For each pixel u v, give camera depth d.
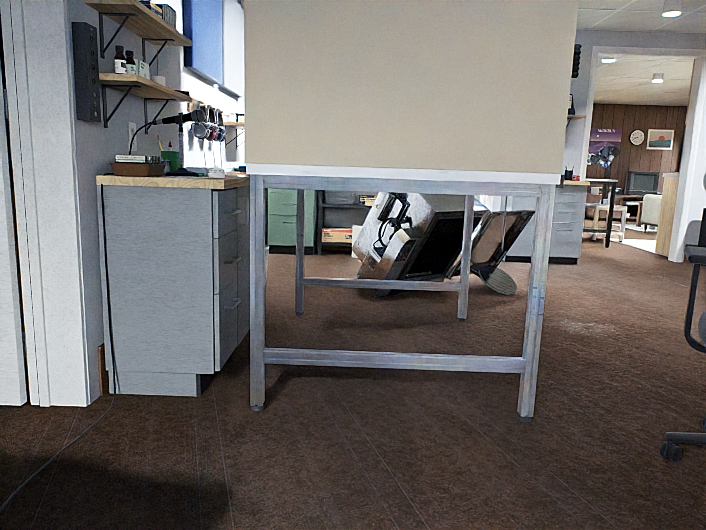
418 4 1.643
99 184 1.874
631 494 1.479
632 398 2.121
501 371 1.858
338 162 1.730
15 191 1.767
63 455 1.580
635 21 4.921
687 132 5.478
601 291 4.067
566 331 2.999
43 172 1.755
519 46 1.658
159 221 1.893
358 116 1.704
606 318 3.300
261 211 1.778
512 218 3.944
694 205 5.520
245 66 1.690
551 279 4.467
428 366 1.860
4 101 1.714
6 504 1.344
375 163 1.728
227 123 3.604
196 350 1.975
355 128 1.711
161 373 1.992
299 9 1.652
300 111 1.705
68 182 1.760
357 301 3.516
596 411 1.993
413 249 3.451
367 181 1.755
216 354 1.986
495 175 1.733
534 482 1.522
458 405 2.005
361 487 1.470
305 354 1.861
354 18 1.654
